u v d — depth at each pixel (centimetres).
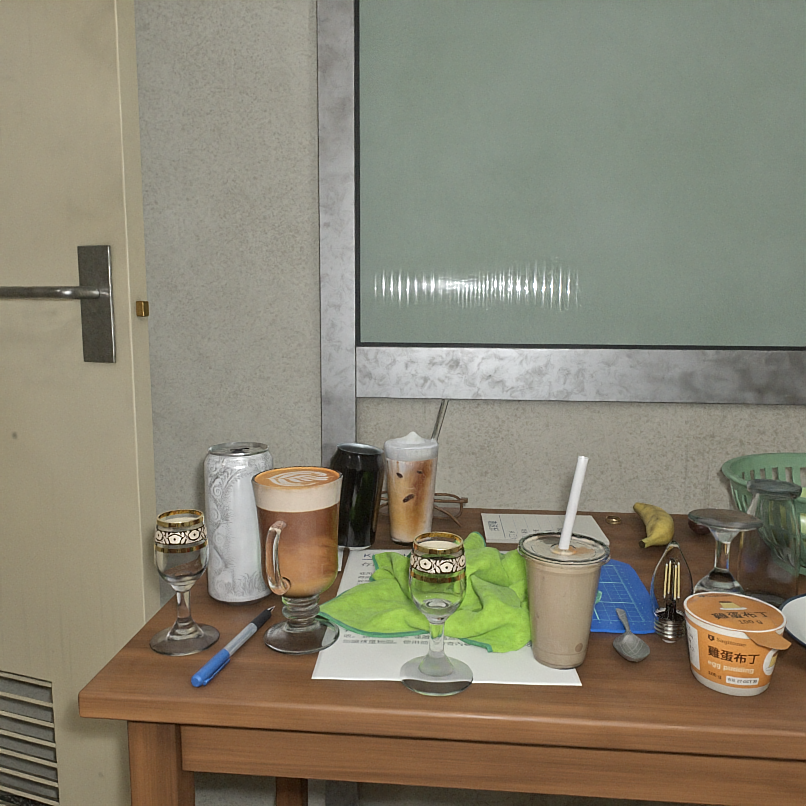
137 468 95.5
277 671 57.9
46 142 93.5
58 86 91.8
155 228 117.3
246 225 115.9
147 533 98.0
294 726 53.5
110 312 93.0
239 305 117.8
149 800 58.3
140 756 57.8
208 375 119.9
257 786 129.5
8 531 104.5
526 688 55.6
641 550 86.0
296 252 115.7
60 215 94.3
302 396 118.9
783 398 107.4
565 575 56.1
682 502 112.0
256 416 120.1
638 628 65.0
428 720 52.4
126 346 93.5
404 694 54.7
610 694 54.8
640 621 66.4
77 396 97.2
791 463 92.8
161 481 123.2
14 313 98.9
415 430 114.3
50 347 97.6
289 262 116.1
